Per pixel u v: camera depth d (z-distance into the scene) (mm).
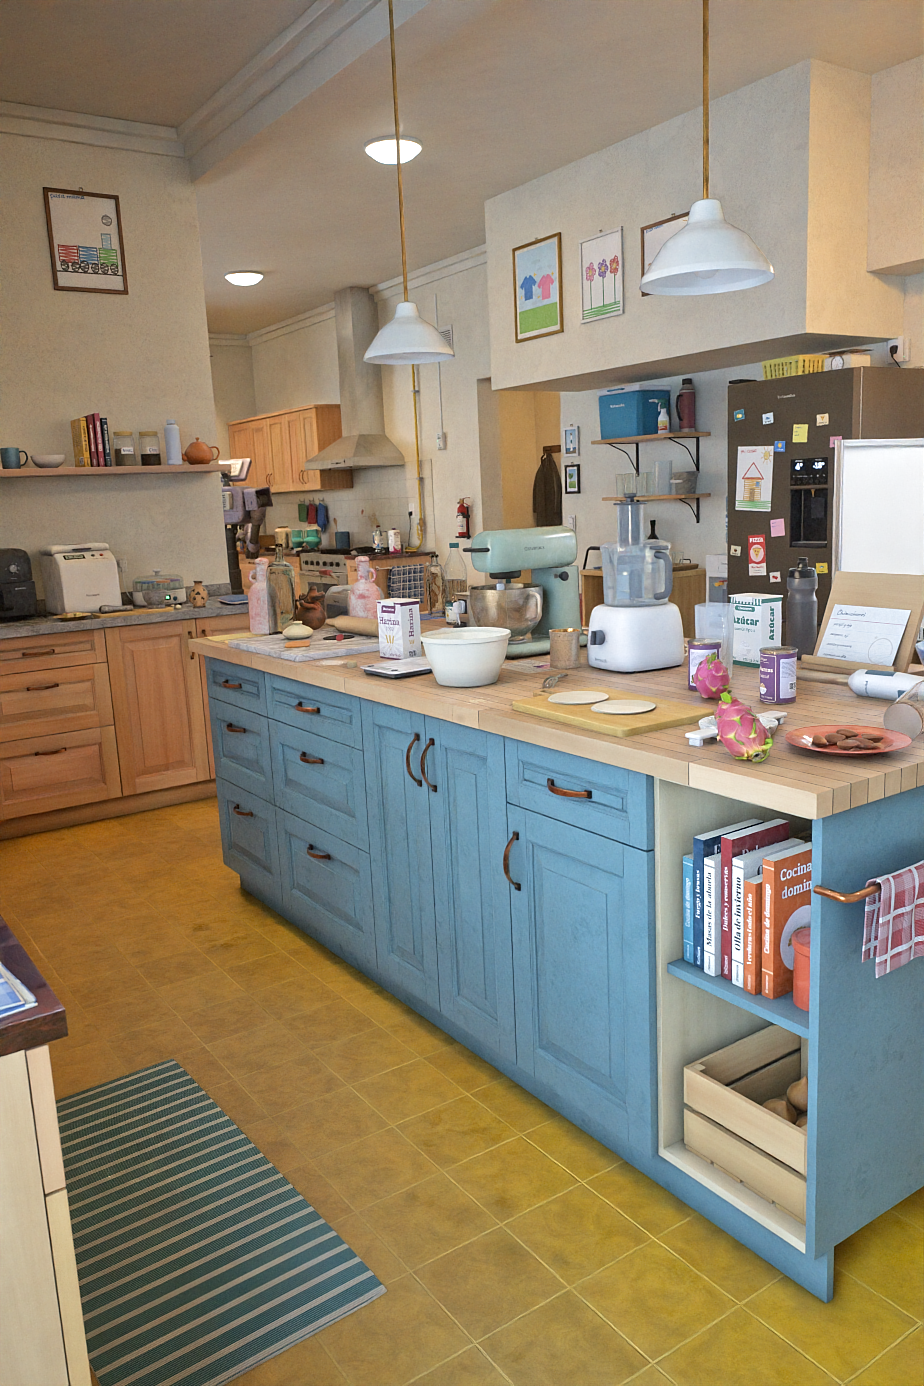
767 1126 1802
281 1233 1970
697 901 1878
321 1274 1861
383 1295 1813
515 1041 2319
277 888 3345
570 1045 2151
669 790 1870
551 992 2179
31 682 4399
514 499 11295
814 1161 1680
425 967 2611
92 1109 2410
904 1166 1830
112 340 4960
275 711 3157
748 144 4776
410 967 2686
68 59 4136
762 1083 2087
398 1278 1850
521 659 2870
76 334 4867
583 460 7062
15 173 4640
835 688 2273
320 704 2906
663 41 4230
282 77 4129
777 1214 1794
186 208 5073
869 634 2421
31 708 4413
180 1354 1701
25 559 4548
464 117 4972
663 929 1908
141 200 4952
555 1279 1831
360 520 9691
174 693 4752
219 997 2940
